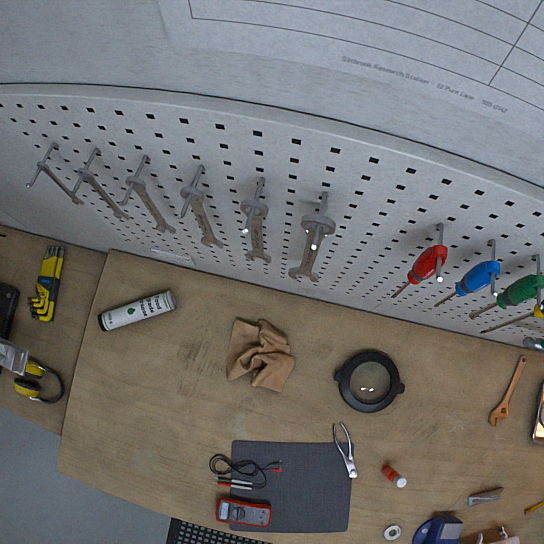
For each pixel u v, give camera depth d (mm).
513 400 1102
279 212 566
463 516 1015
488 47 212
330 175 427
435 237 503
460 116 303
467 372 1129
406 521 1022
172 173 520
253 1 236
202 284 1201
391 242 564
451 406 1106
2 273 1318
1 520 1769
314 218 449
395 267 663
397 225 503
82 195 700
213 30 272
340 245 632
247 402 1120
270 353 1103
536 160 315
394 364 1111
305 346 1157
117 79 369
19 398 1210
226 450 1087
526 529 983
